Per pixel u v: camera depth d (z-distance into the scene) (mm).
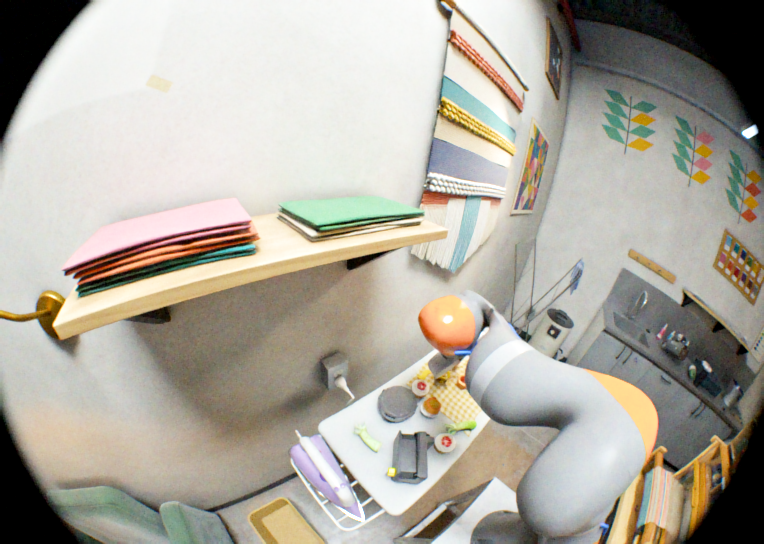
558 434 193
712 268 605
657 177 947
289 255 245
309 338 601
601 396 179
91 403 192
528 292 2299
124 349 257
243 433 579
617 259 1471
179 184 252
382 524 824
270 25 196
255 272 219
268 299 463
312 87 310
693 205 695
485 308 458
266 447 696
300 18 214
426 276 865
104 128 119
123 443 261
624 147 1118
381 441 603
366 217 327
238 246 223
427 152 570
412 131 503
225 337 423
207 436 477
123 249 132
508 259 1631
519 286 2371
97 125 106
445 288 1036
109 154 145
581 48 972
